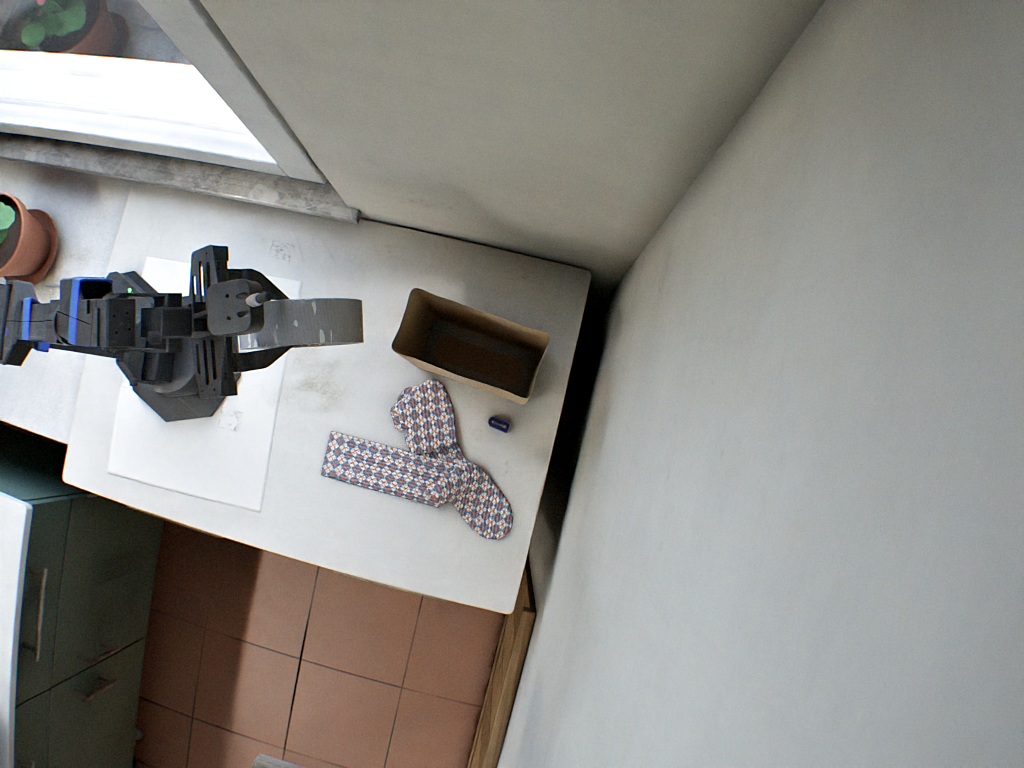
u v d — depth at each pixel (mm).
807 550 285
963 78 219
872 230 287
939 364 214
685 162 715
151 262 1272
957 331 206
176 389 1174
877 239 281
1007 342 177
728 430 445
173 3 619
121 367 1082
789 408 348
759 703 286
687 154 694
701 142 658
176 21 659
